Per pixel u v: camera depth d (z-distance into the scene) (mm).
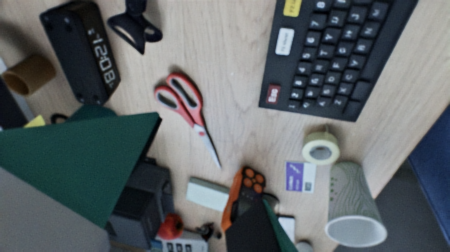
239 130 442
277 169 484
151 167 549
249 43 339
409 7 263
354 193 379
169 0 325
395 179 1323
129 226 482
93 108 469
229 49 350
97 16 346
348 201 370
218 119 436
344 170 419
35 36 407
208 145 471
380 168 428
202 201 585
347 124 386
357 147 410
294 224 592
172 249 736
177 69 389
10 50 438
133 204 484
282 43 304
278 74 336
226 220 411
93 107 471
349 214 353
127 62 401
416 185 1303
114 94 451
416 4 261
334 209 376
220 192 547
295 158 456
